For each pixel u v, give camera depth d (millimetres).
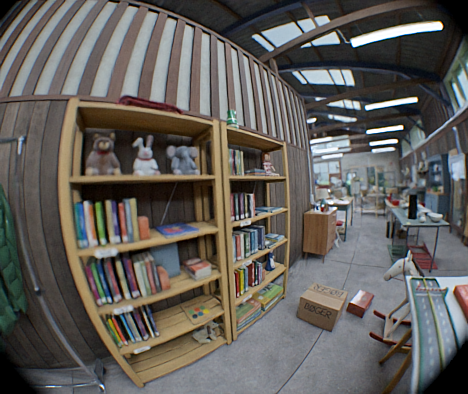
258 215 1256
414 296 312
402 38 1102
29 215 424
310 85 5553
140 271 650
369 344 547
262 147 1598
